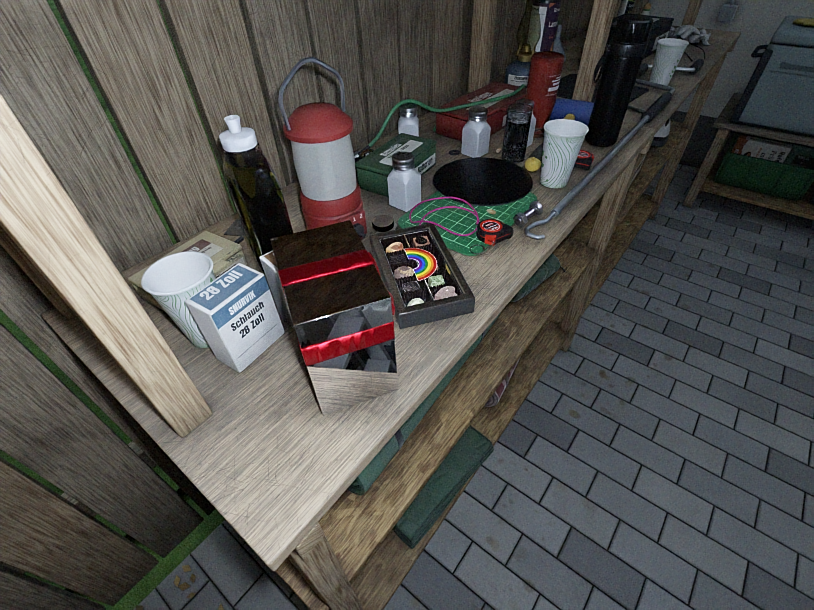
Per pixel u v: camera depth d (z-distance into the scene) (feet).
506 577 3.560
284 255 1.448
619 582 3.512
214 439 1.503
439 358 1.739
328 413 1.562
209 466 1.431
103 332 1.126
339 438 1.492
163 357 1.305
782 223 7.167
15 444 2.226
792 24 5.956
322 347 1.315
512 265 2.162
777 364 5.065
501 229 2.257
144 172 2.185
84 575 2.946
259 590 3.545
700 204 7.711
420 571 3.609
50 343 2.157
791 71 5.889
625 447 4.363
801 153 7.226
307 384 1.663
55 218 0.937
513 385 4.560
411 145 2.828
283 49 2.490
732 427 4.494
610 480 4.122
